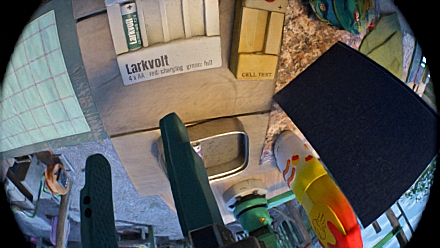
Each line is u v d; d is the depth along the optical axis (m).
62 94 0.429
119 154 0.305
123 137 0.285
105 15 0.166
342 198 0.225
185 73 0.246
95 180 0.108
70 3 0.283
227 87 0.277
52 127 0.478
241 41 0.207
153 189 0.388
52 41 0.323
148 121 0.279
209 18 0.178
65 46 0.351
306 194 0.286
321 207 0.248
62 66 0.380
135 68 0.188
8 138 0.418
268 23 0.201
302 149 0.315
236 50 0.220
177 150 0.097
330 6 0.165
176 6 0.167
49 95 0.412
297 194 0.321
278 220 2.460
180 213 0.079
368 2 0.150
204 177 0.099
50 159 1.236
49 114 0.447
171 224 2.481
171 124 0.109
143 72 0.194
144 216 2.185
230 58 0.248
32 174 1.089
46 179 1.086
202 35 0.196
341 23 0.171
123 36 0.166
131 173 0.342
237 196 0.688
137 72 0.192
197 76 0.254
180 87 0.258
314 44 0.254
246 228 0.635
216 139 0.334
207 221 0.073
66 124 0.493
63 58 0.369
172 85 0.253
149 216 2.208
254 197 0.694
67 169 1.397
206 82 0.263
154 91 0.251
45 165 1.289
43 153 1.206
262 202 0.665
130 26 0.156
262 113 0.326
